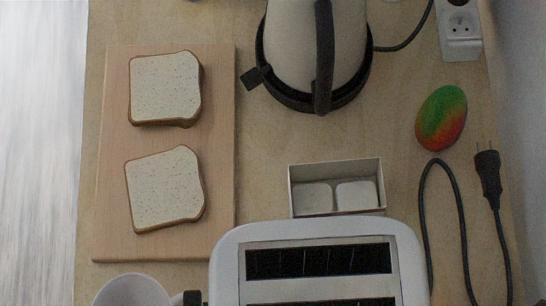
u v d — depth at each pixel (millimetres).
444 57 1288
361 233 984
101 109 1276
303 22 1136
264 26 1246
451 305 1146
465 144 1242
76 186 2116
